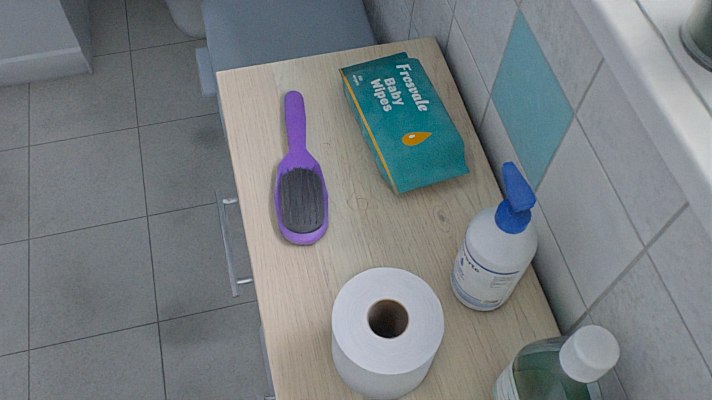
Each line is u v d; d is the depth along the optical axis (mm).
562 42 640
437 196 842
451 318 758
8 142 1887
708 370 519
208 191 1816
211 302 1650
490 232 656
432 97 860
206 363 1571
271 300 765
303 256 795
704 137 449
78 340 1594
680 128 454
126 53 2069
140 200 1797
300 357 731
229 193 1814
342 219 822
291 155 848
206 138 1907
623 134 569
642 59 485
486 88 857
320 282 778
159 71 2033
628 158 568
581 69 615
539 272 803
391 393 686
